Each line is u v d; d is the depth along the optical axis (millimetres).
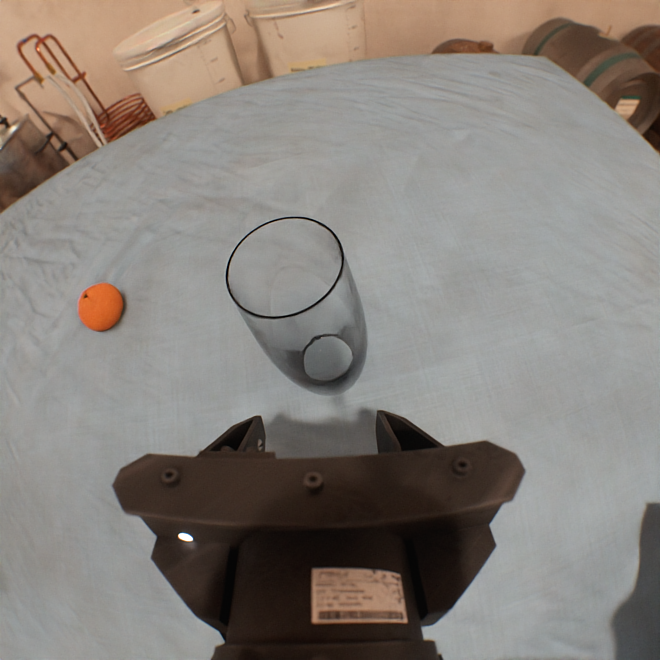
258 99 500
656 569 158
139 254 381
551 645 156
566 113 395
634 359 237
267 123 456
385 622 56
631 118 702
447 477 72
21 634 198
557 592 175
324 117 439
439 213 334
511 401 249
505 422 243
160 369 310
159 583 224
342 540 74
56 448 292
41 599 217
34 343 361
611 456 210
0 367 360
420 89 449
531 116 395
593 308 265
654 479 190
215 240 365
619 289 267
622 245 286
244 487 73
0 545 247
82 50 670
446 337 280
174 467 77
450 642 176
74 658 188
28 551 242
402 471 76
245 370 296
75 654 190
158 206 414
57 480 276
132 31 683
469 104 419
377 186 361
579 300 271
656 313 248
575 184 329
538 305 277
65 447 291
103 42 677
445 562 78
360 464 79
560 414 236
